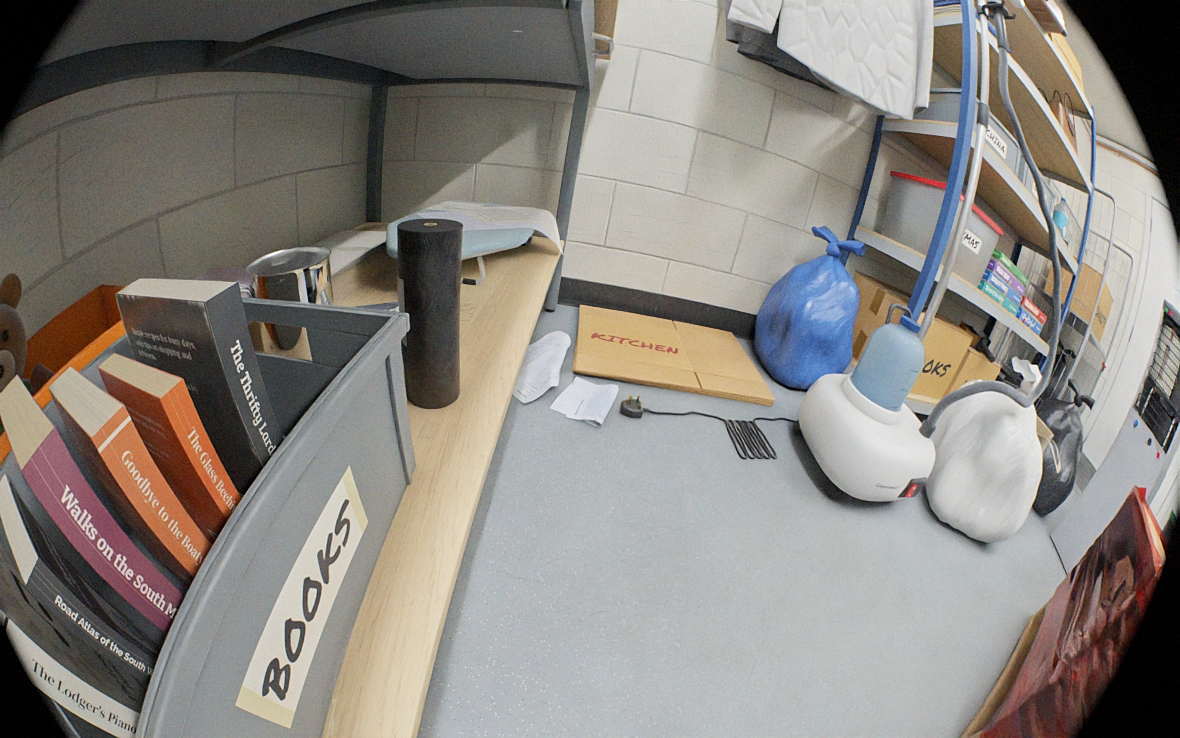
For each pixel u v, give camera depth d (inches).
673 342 45.51
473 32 17.47
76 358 4.79
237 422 6.48
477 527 21.81
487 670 14.60
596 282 50.75
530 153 42.00
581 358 38.93
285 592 4.89
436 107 38.67
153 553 5.68
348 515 7.68
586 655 16.03
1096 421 24.79
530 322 23.89
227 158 19.40
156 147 11.63
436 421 15.04
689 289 50.37
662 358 41.56
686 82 35.66
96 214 8.42
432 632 8.11
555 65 25.84
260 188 24.87
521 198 45.20
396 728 5.66
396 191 44.80
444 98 38.04
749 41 28.54
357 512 8.17
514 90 37.58
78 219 6.92
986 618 14.41
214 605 2.87
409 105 38.34
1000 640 11.85
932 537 23.29
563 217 42.65
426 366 14.40
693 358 42.83
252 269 13.44
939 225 25.81
